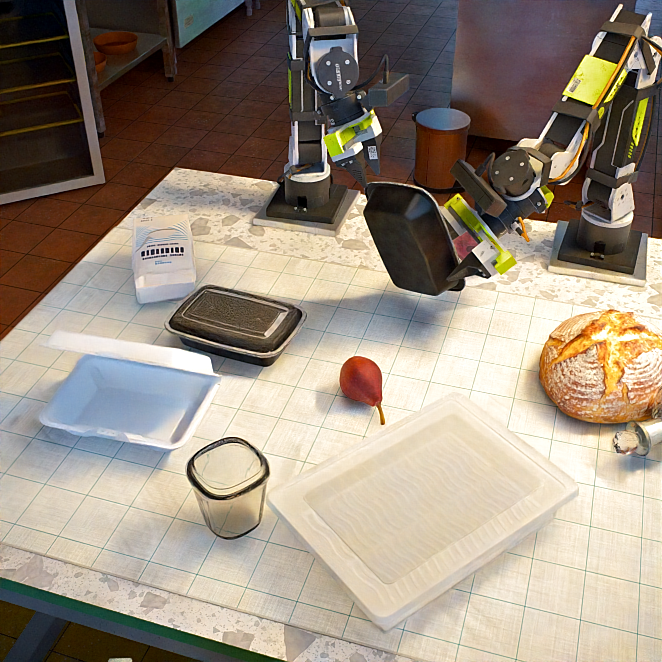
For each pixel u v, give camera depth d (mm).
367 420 1318
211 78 4598
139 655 1896
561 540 1133
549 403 1346
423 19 5376
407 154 3862
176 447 1212
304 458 1254
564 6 3249
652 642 1011
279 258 1681
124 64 4107
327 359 1434
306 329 1500
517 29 3354
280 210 1771
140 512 1174
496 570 1096
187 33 4537
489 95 3544
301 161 1713
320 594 1069
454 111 3519
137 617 1044
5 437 1290
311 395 1363
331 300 1568
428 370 1411
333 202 1797
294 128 1668
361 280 1619
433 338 1478
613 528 1148
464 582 1082
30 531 1148
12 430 1302
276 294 1584
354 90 1354
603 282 1615
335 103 1341
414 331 1494
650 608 1049
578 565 1101
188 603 1060
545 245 1719
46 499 1193
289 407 1341
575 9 3242
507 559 1110
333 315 1532
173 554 1118
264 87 4493
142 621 1046
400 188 1363
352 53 1307
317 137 1690
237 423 1313
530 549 1122
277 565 1104
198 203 1859
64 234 3325
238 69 4701
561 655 999
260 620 1041
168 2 4372
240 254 1693
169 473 1232
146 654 1898
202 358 1276
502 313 1535
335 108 1350
